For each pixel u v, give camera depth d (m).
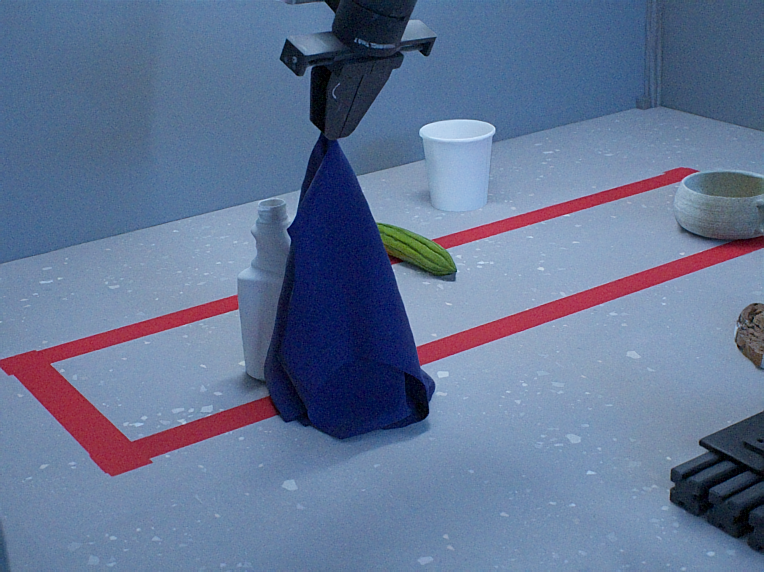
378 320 1.117
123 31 1.564
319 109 1.088
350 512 1.007
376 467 1.069
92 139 1.582
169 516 1.013
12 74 1.502
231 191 1.717
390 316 1.119
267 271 1.179
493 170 1.821
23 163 1.541
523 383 1.200
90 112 1.571
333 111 1.064
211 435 1.134
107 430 1.151
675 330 1.293
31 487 1.064
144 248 1.589
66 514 1.023
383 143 1.835
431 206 1.687
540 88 1.973
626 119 2.041
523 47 1.930
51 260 1.565
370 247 1.112
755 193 1.581
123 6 1.555
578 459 1.066
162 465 1.089
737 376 1.192
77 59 1.541
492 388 1.193
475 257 1.508
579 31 1.984
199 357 1.286
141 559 0.959
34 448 1.127
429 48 1.092
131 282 1.485
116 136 1.599
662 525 0.969
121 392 1.221
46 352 1.314
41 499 1.046
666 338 1.276
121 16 1.557
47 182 1.566
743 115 1.966
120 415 1.177
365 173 1.833
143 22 1.575
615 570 0.918
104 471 1.083
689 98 2.050
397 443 1.105
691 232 1.552
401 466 1.069
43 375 1.263
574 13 1.968
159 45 1.596
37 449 1.125
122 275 1.507
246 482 1.057
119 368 1.271
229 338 1.326
